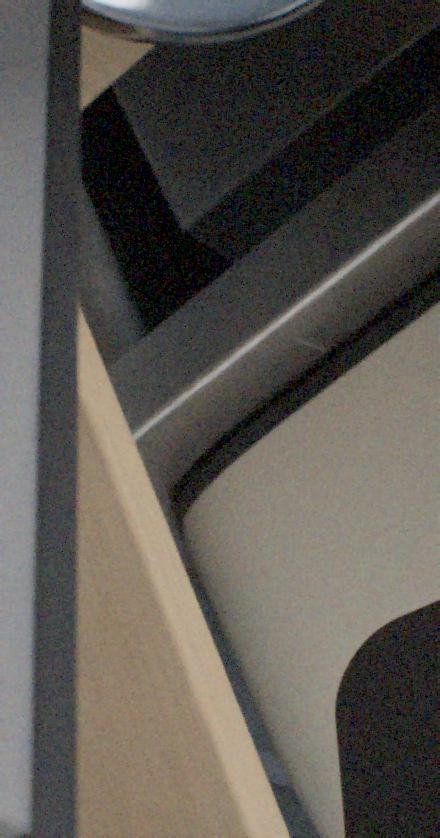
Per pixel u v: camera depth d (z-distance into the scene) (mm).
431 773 94
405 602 657
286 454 707
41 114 51
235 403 720
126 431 477
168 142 939
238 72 917
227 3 353
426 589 652
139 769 430
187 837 416
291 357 704
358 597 671
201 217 915
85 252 800
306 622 686
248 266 697
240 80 914
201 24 354
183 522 753
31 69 52
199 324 707
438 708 95
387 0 860
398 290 687
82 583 455
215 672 436
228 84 920
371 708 98
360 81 861
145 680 435
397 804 94
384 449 676
